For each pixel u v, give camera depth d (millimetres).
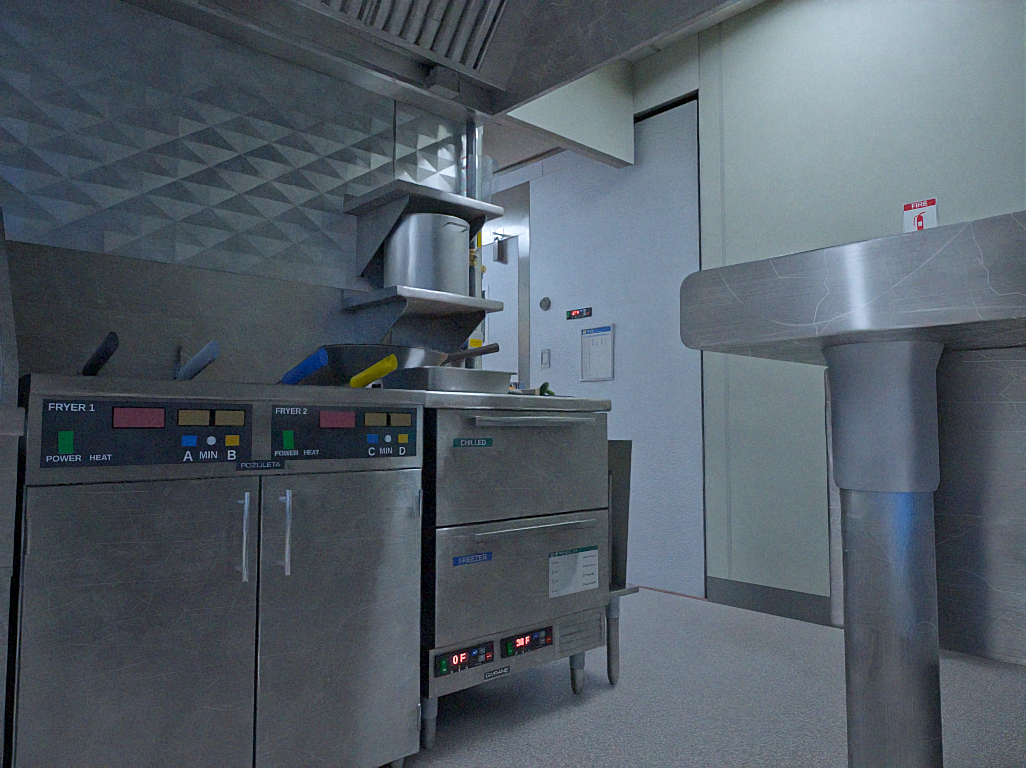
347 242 2599
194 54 2266
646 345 3730
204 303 2252
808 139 3089
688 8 2223
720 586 3309
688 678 2326
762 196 3237
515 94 2808
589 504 2137
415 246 2442
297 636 1487
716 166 3420
